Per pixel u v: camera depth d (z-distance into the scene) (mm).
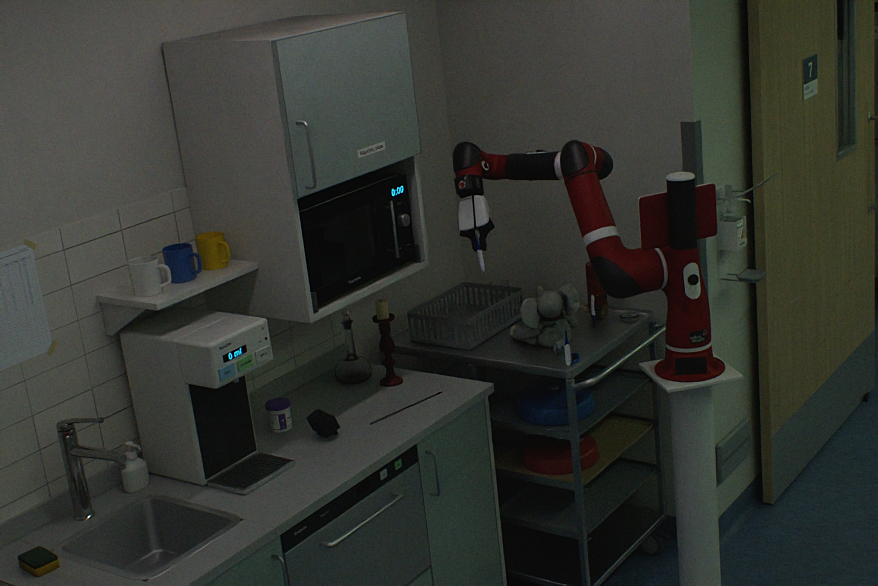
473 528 4050
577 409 4167
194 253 3466
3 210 3200
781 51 4542
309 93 3450
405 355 4663
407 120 3820
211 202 3651
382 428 3764
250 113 3453
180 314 3578
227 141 3537
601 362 4684
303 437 3759
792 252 4826
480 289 4596
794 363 4959
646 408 4633
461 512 3983
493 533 4153
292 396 4087
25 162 3240
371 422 3816
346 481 3450
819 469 5171
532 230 4679
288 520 3267
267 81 3381
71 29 3318
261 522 3260
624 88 4283
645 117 4272
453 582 3983
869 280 5667
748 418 4768
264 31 3591
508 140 4616
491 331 4332
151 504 3467
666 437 4622
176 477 3550
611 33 4248
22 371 3286
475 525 4058
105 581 3047
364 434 3735
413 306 4675
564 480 4172
